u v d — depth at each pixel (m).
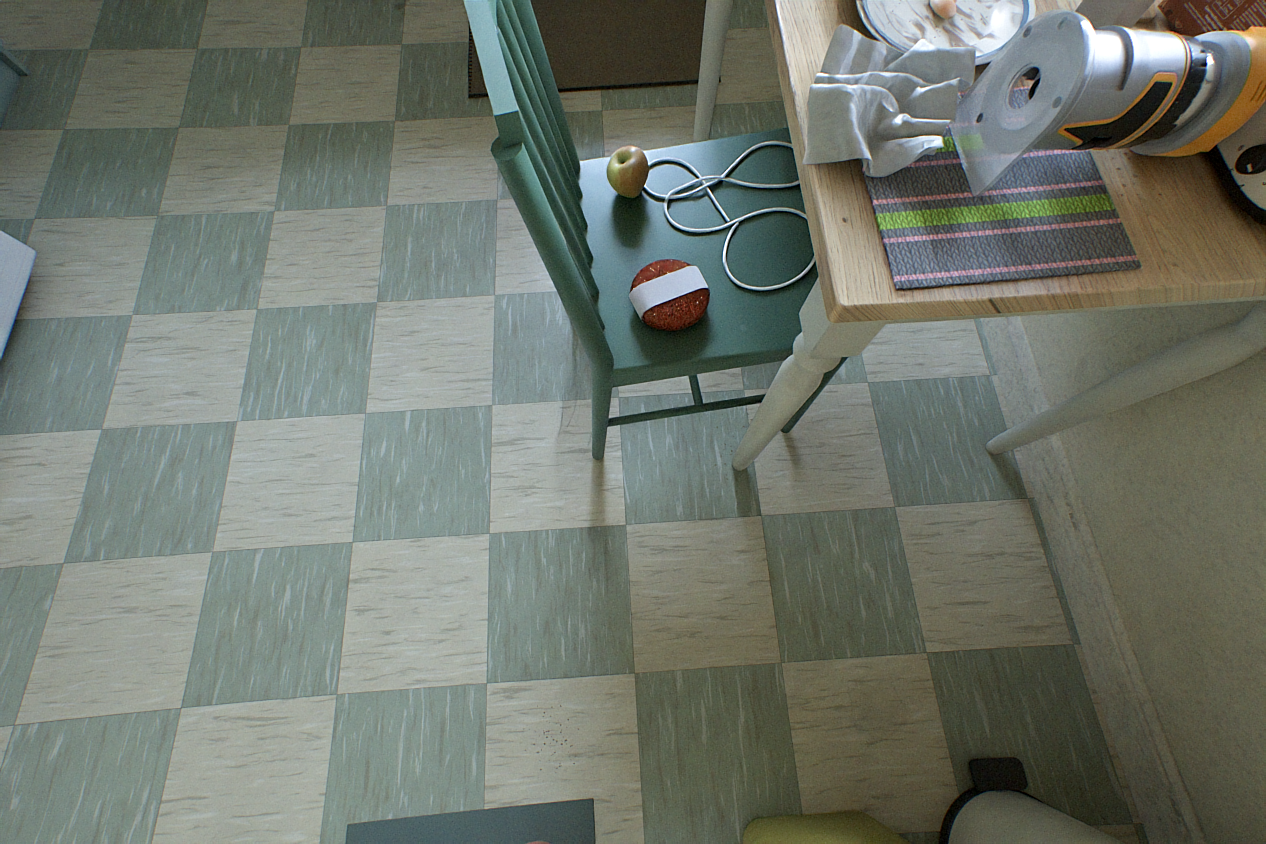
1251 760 0.830
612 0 1.663
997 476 1.198
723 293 0.821
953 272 0.495
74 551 1.151
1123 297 0.504
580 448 1.220
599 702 1.056
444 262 1.376
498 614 1.108
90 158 1.479
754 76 1.577
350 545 1.152
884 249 0.507
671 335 0.799
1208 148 0.514
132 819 1.001
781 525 1.164
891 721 1.045
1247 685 0.825
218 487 1.193
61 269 1.369
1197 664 0.890
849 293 0.492
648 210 0.870
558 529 1.163
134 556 1.147
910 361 1.286
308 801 1.006
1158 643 0.949
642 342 0.795
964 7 0.600
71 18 1.639
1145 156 0.540
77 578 1.134
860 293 0.492
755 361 0.850
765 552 1.147
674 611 1.109
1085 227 0.510
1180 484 0.893
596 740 1.036
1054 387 1.127
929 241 0.506
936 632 1.096
